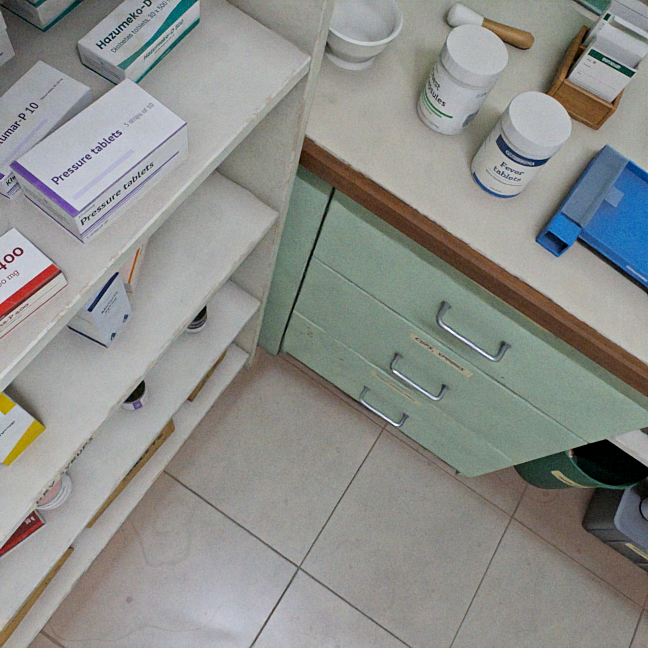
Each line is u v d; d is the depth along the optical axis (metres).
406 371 1.201
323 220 0.965
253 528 1.433
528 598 1.496
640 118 0.907
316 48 0.570
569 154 0.852
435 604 1.449
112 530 1.248
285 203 0.831
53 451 0.673
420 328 1.042
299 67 0.570
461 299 0.894
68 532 0.939
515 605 1.484
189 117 0.525
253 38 0.572
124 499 1.274
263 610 1.373
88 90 0.486
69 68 0.520
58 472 0.667
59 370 0.706
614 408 0.891
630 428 0.909
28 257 0.425
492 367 0.998
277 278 1.203
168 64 0.542
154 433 1.018
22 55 0.516
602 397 0.886
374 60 0.847
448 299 0.913
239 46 0.565
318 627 1.382
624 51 0.801
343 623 1.395
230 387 1.547
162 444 1.329
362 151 0.784
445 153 0.810
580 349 0.773
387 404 1.403
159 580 1.355
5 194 0.461
